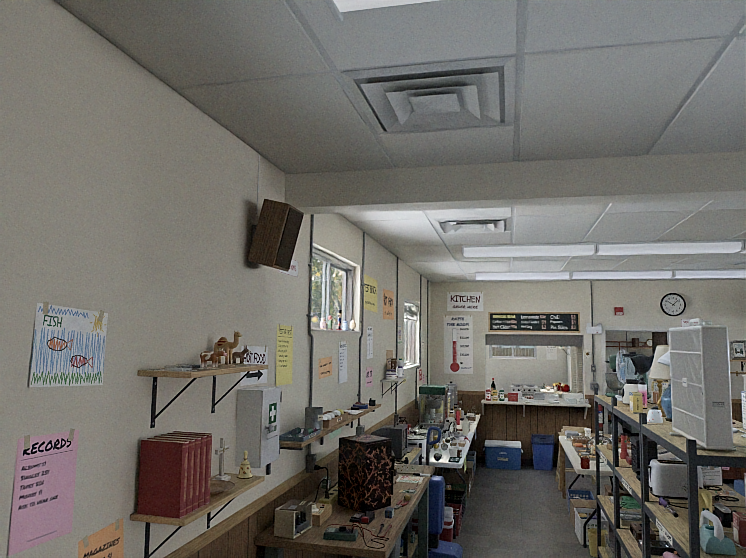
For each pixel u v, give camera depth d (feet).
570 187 9.236
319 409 10.318
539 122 7.740
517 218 13.884
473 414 26.758
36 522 4.782
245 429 8.378
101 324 5.626
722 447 7.756
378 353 17.772
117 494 5.818
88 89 5.481
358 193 10.061
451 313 29.598
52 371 4.990
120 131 5.944
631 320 27.555
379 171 10.019
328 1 4.478
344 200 10.106
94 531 5.476
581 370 30.033
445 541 16.520
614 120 7.614
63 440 5.112
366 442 10.388
